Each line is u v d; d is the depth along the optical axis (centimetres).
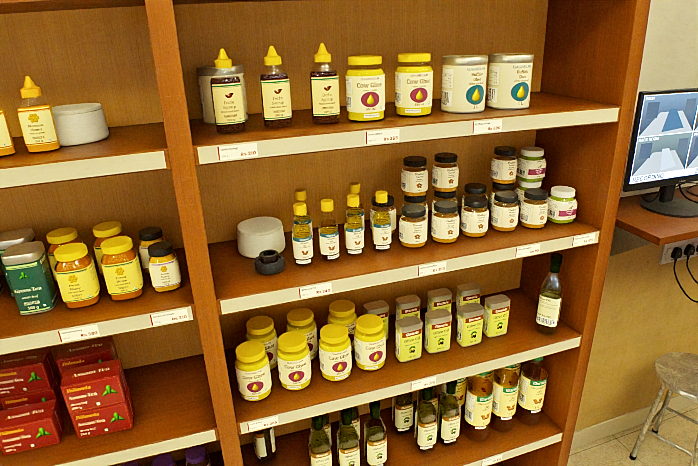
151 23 83.1
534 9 138.7
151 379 134.0
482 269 166.2
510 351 140.7
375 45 128.4
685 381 191.9
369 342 130.8
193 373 136.1
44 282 100.6
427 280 160.6
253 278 113.8
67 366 118.5
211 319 106.4
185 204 96.0
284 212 137.0
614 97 122.4
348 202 118.6
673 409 238.4
